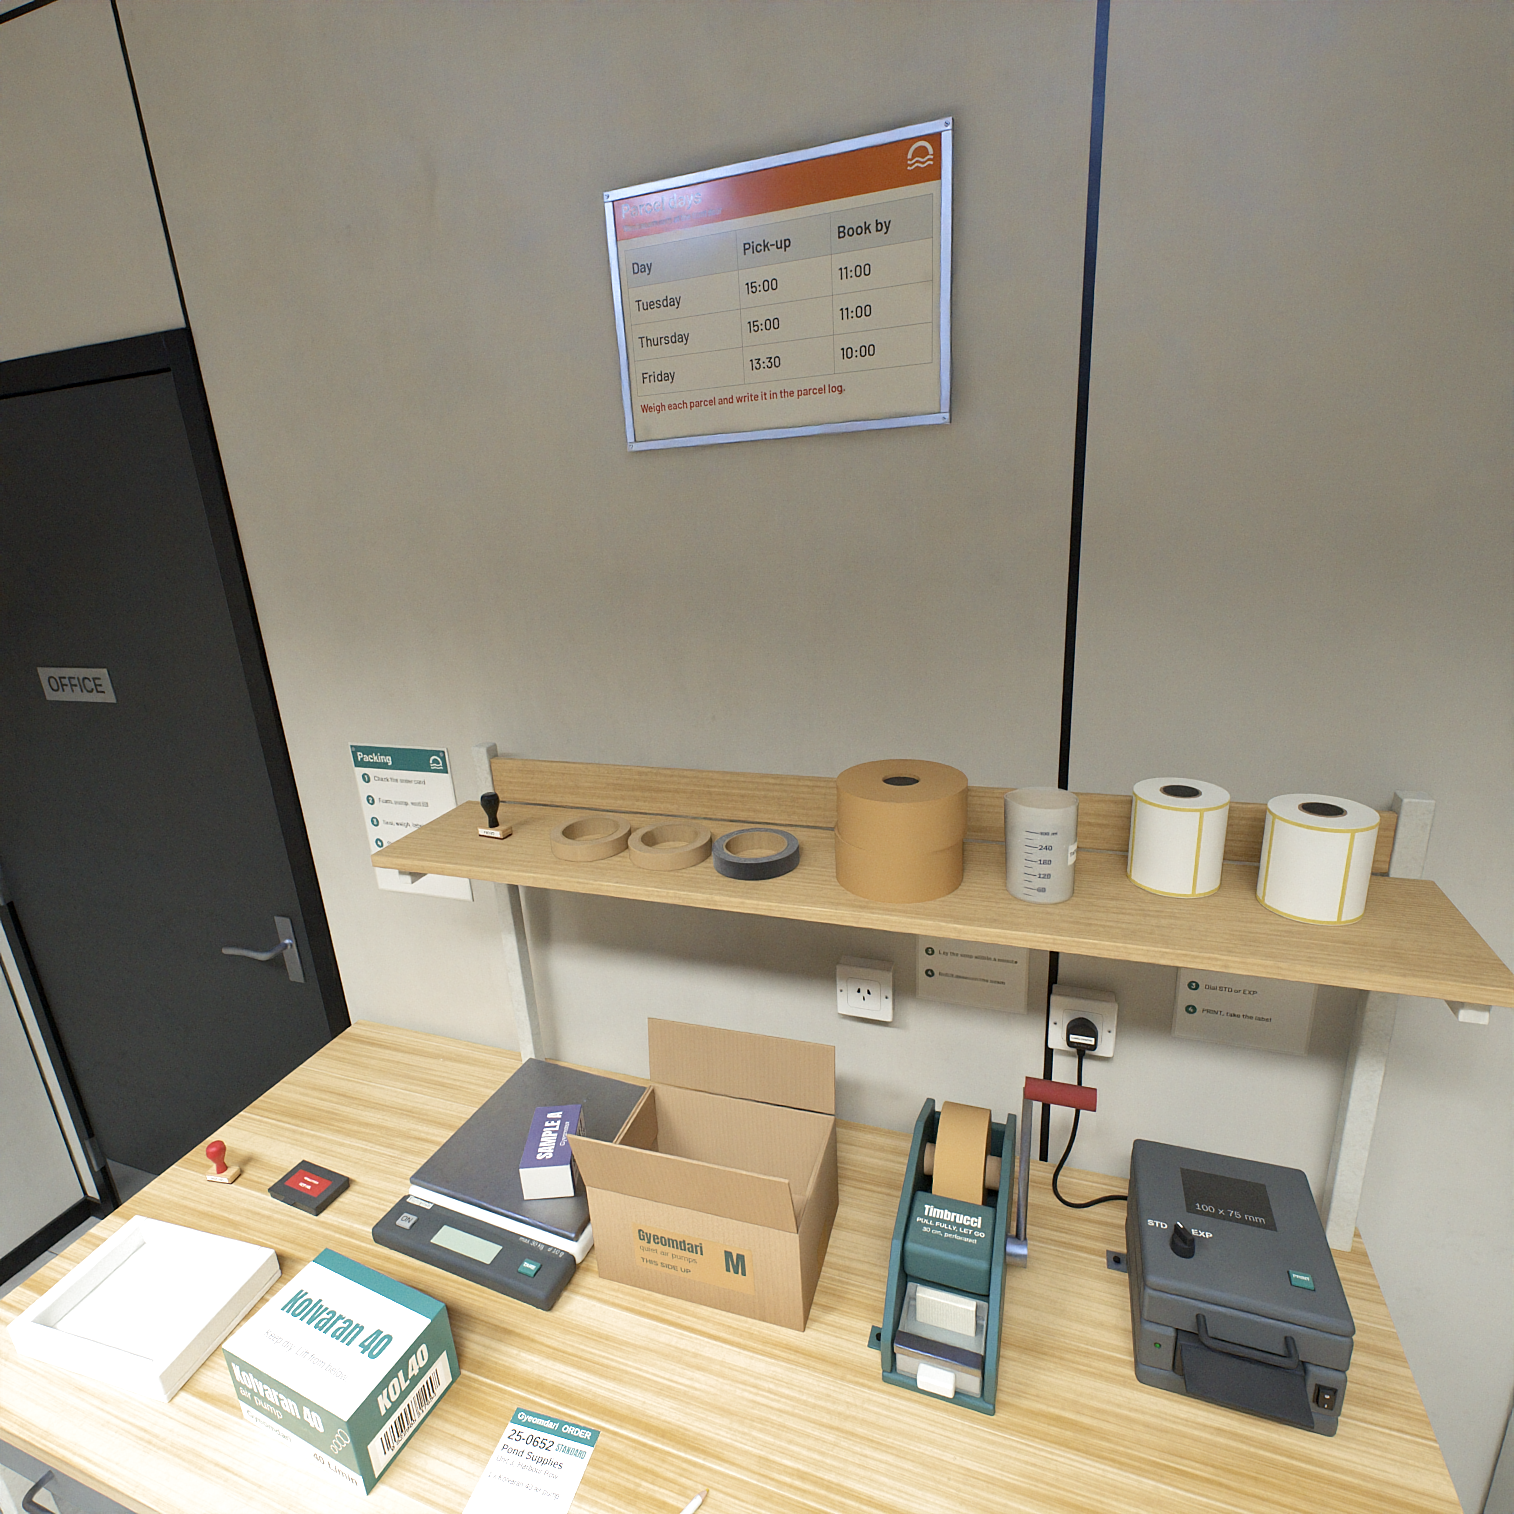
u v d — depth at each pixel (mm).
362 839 1589
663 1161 986
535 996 1550
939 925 906
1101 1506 838
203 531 1503
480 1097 1474
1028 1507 841
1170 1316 905
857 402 1036
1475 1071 1023
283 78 1190
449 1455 923
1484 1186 1059
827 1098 1160
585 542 1238
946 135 919
